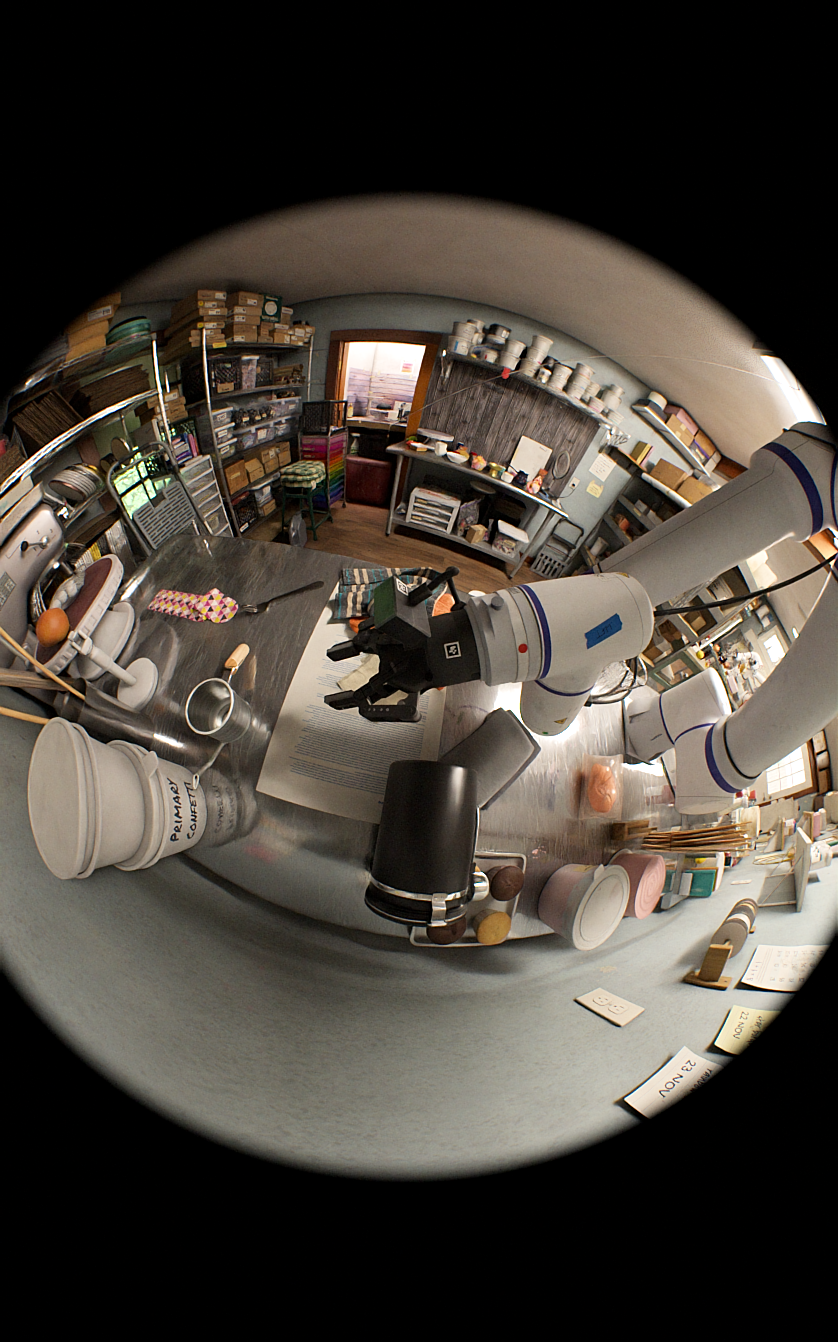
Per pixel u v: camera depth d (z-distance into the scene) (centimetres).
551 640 18.1
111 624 31.6
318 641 45.4
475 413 118.8
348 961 24.0
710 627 77.5
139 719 27.4
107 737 19.5
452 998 17.1
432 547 215.8
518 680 21.7
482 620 19.5
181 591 44.7
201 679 37.5
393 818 25.4
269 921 27.8
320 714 39.6
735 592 53.3
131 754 18.0
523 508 167.7
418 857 21.7
